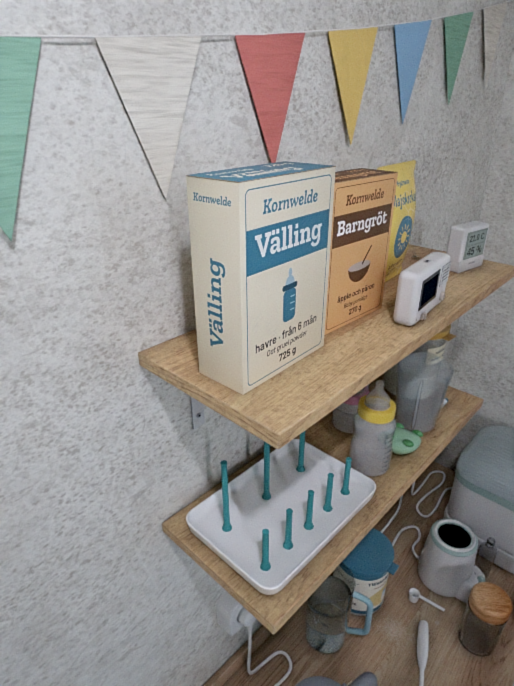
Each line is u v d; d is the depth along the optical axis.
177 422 0.628
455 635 1.037
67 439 0.509
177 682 0.846
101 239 0.464
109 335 0.507
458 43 0.840
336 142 0.686
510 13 0.980
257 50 0.519
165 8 0.435
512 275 0.800
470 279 0.750
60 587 0.568
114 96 0.427
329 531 0.645
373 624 1.065
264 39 0.522
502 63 1.028
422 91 0.816
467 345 1.363
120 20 0.409
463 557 1.063
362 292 0.600
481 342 1.330
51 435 0.493
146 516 0.642
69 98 0.400
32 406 0.466
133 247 0.494
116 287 0.494
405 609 1.096
